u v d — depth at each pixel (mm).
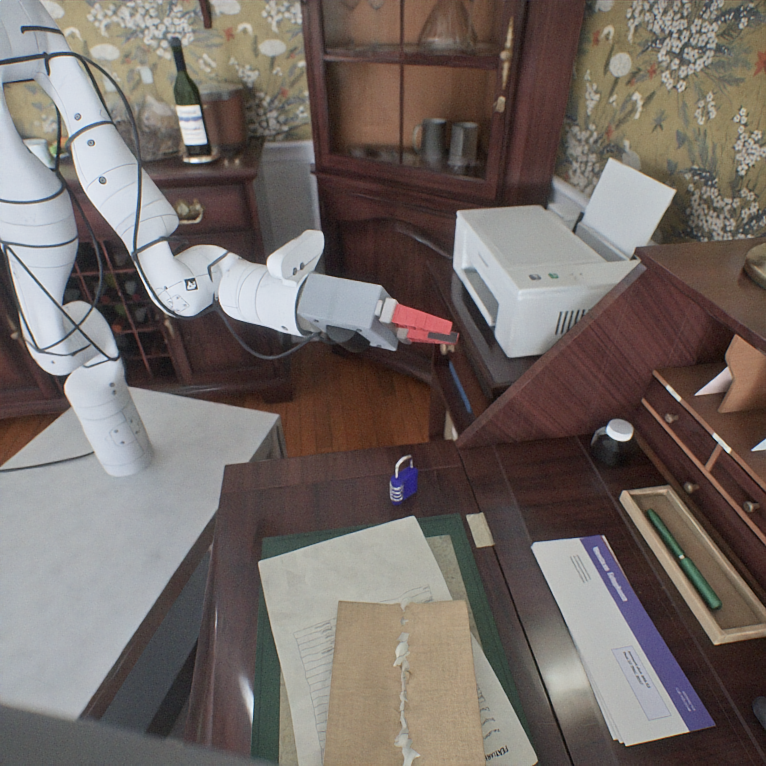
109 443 897
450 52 1430
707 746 466
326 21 1653
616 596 579
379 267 1862
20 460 986
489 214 1172
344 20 1658
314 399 2075
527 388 722
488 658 531
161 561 802
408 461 758
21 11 507
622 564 616
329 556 630
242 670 527
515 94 1294
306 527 667
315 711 493
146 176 581
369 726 474
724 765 454
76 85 552
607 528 657
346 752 455
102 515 876
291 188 2001
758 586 581
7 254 640
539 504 690
